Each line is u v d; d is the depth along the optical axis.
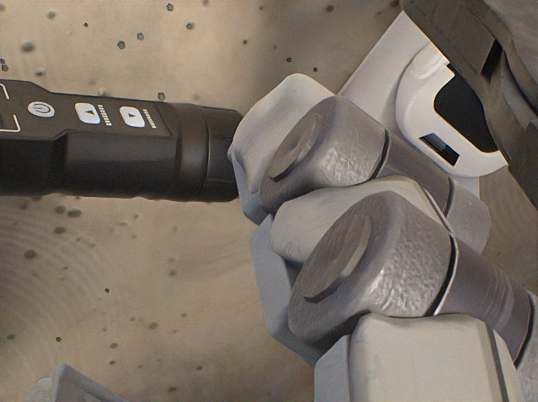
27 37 0.355
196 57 0.378
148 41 0.369
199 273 0.435
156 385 0.464
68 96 0.361
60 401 0.139
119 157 0.353
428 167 0.110
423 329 0.080
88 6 0.355
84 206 0.400
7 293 0.413
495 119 0.197
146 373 0.458
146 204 0.408
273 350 0.472
